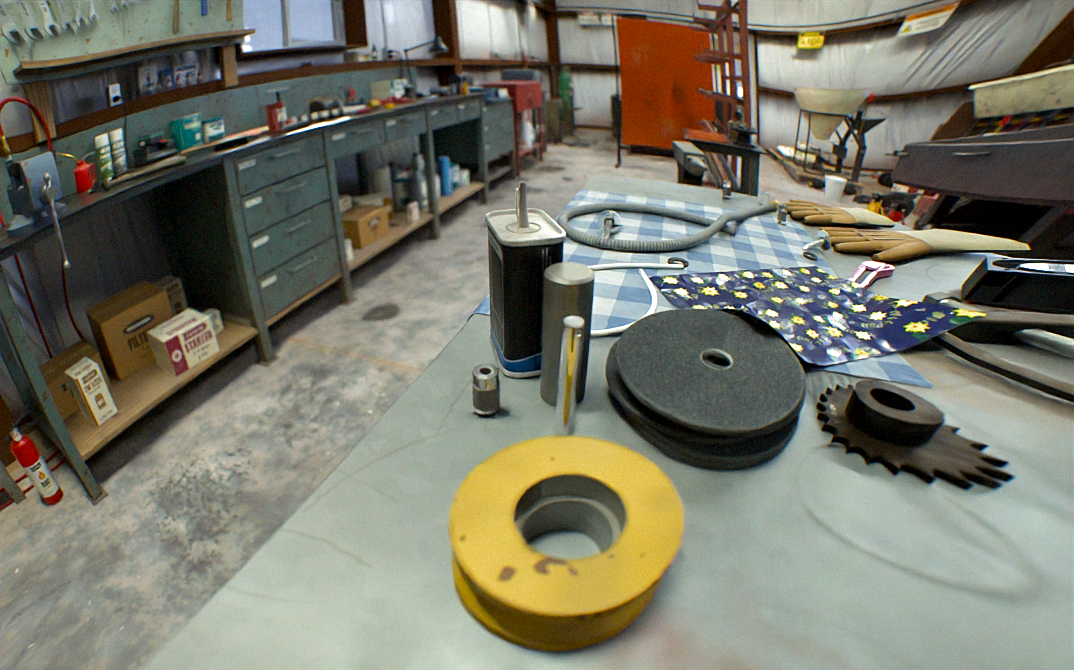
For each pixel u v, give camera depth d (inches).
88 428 54.77
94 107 69.63
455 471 11.43
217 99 87.24
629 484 8.43
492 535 7.84
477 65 214.13
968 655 5.83
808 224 25.95
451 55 174.24
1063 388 10.11
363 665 6.89
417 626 7.70
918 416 8.64
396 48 154.09
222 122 82.95
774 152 241.36
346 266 97.03
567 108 295.42
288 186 79.62
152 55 68.39
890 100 211.64
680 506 7.66
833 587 6.54
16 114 55.75
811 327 14.73
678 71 175.13
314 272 89.17
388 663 6.94
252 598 8.22
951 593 6.45
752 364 11.33
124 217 81.33
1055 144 63.55
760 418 9.48
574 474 8.91
